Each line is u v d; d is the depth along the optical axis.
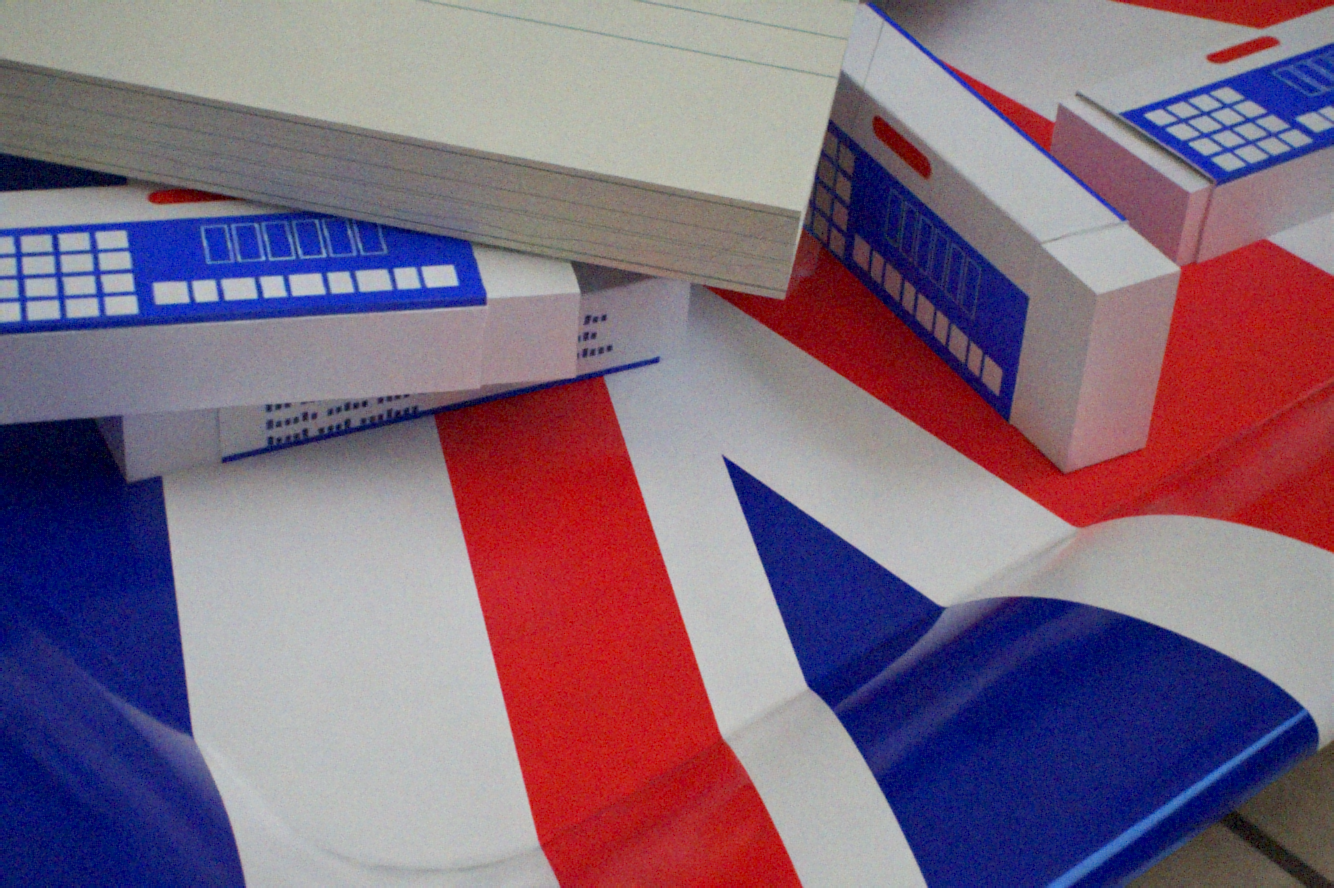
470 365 0.290
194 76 0.291
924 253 0.319
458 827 0.259
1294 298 0.337
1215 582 0.271
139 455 0.294
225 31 0.298
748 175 0.288
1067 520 0.300
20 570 0.283
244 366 0.284
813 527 0.297
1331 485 0.286
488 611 0.283
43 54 0.291
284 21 0.301
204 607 0.281
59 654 0.265
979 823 0.241
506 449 0.304
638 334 0.314
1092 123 0.345
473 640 0.280
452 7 0.306
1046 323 0.302
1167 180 0.336
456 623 0.281
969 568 0.293
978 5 0.389
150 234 0.290
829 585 0.290
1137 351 0.301
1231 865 0.267
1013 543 0.297
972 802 0.243
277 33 0.299
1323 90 0.353
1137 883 0.264
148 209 0.293
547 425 0.308
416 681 0.274
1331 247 0.346
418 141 0.287
